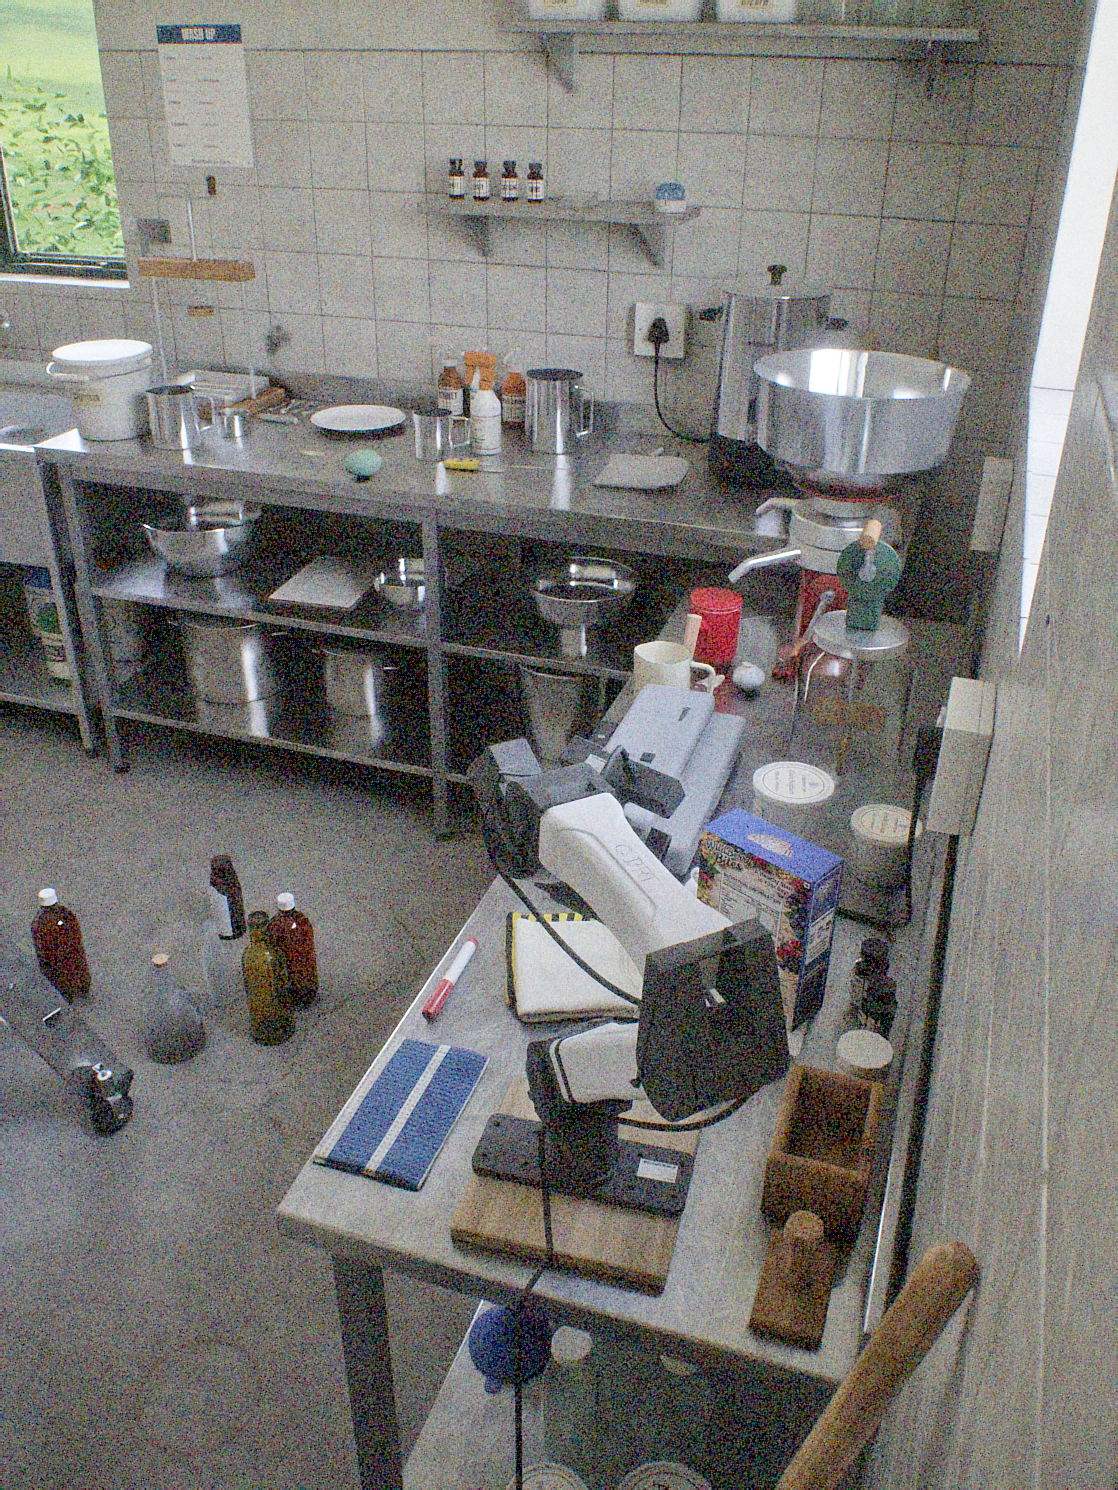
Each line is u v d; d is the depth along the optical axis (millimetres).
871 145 2594
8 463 3071
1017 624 1118
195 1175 2171
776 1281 1059
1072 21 2377
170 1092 2343
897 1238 1269
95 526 3309
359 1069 2405
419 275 3048
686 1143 1190
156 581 3120
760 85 2609
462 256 2991
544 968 1390
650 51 2650
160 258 3067
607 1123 1121
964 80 2483
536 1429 1570
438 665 2851
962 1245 515
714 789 1699
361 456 2666
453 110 2838
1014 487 1797
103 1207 2106
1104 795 419
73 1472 1705
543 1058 1097
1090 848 430
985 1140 597
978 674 1959
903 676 2112
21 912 2818
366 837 3102
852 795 1777
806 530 1997
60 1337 1888
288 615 2944
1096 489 622
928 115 2533
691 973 834
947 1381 559
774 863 1278
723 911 1355
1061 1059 407
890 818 1588
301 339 3231
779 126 2635
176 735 3540
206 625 3175
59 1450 1732
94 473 2925
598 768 1153
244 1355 1871
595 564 2906
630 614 2948
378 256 3061
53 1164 2185
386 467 2766
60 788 3284
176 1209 2106
